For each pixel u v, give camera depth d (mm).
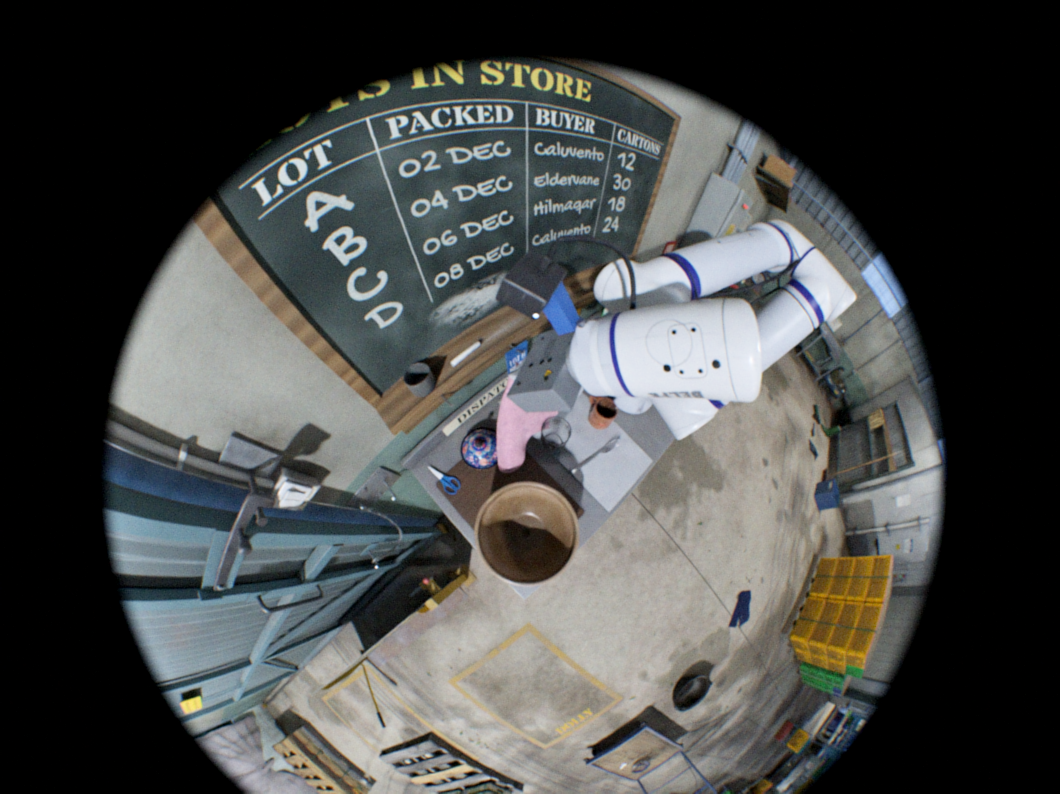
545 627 1454
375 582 1348
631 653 1387
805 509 1580
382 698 1258
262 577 392
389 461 692
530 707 1293
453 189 169
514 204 248
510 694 1324
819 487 1550
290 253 102
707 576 1497
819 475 1671
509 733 1219
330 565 707
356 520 763
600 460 787
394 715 1216
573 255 465
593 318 852
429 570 1538
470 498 760
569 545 637
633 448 796
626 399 778
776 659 1183
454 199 188
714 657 1314
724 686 1208
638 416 827
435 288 335
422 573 1532
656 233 549
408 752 1009
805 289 141
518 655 1406
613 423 816
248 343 146
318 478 473
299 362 252
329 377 328
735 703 1113
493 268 375
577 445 798
